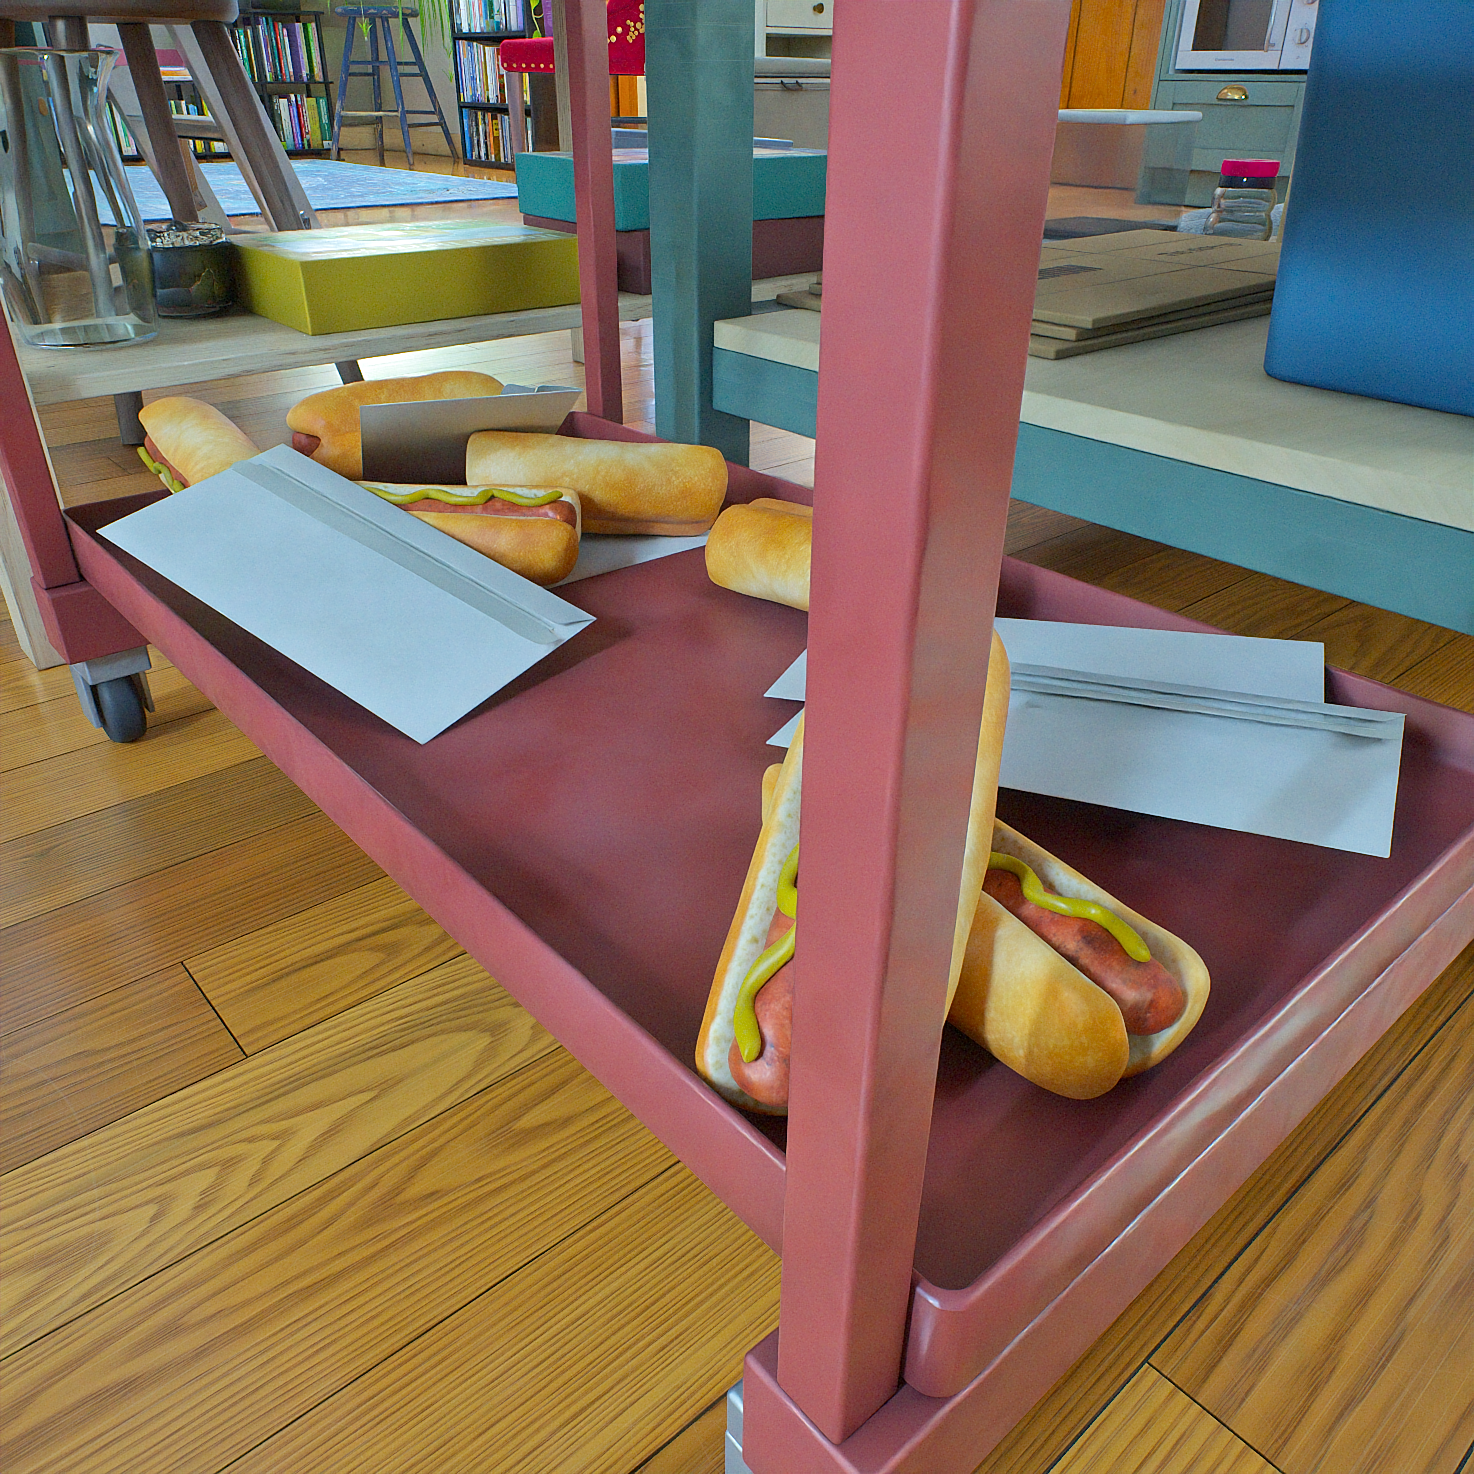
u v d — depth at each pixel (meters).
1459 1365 0.389
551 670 0.544
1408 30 0.633
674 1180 0.452
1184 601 0.953
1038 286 0.938
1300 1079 0.357
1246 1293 0.412
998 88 0.127
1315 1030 0.346
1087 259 1.077
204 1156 0.461
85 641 0.669
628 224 1.060
